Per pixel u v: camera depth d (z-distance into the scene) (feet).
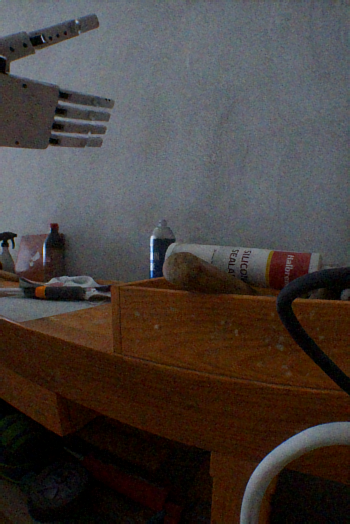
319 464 0.591
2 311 1.332
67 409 1.107
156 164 2.659
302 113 2.018
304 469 0.608
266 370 0.665
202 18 2.350
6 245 3.310
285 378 0.644
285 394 0.634
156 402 0.808
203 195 2.451
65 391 1.008
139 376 0.831
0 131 0.816
